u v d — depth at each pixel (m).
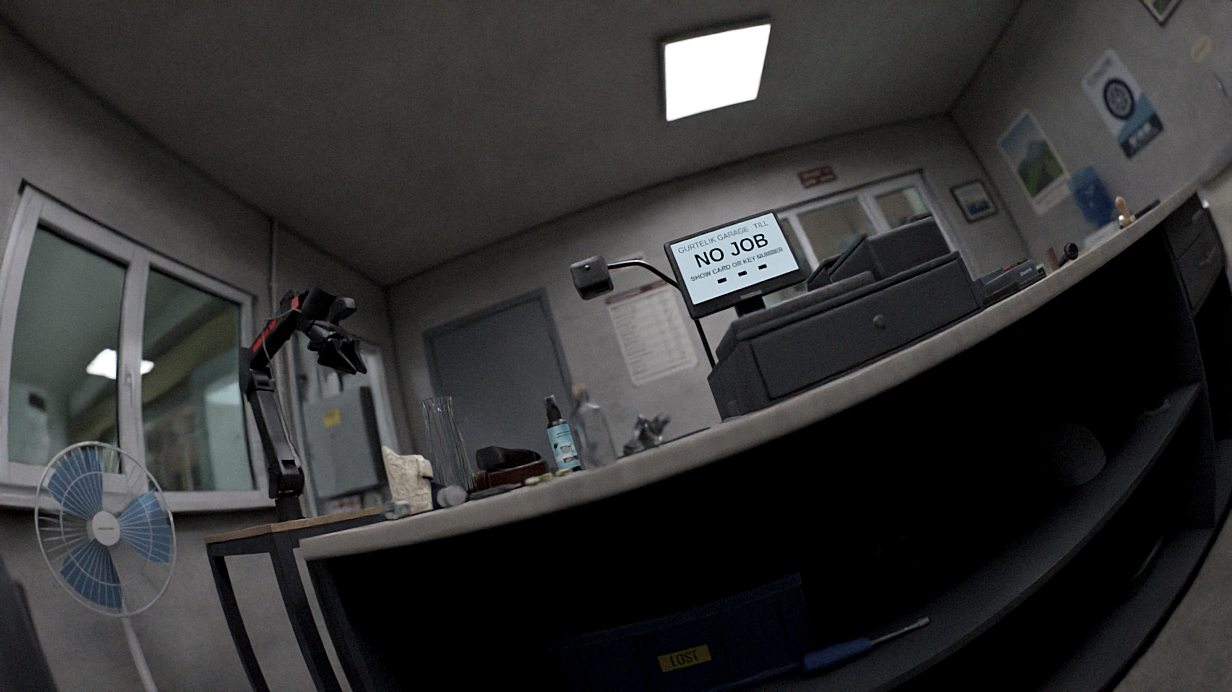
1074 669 0.354
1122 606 0.373
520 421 2.775
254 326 1.695
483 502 0.474
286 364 1.832
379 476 2.692
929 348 0.449
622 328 2.816
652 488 1.017
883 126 2.947
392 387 2.801
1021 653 0.527
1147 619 0.271
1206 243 0.376
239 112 1.276
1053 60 1.568
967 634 0.378
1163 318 0.464
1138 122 1.082
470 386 2.870
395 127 1.782
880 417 0.981
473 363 2.905
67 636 0.303
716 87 2.148
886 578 0.669
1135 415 0.511
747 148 2.875
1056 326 0.879
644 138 2.487
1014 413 0.916
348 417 2.777
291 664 1.104
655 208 2.988
